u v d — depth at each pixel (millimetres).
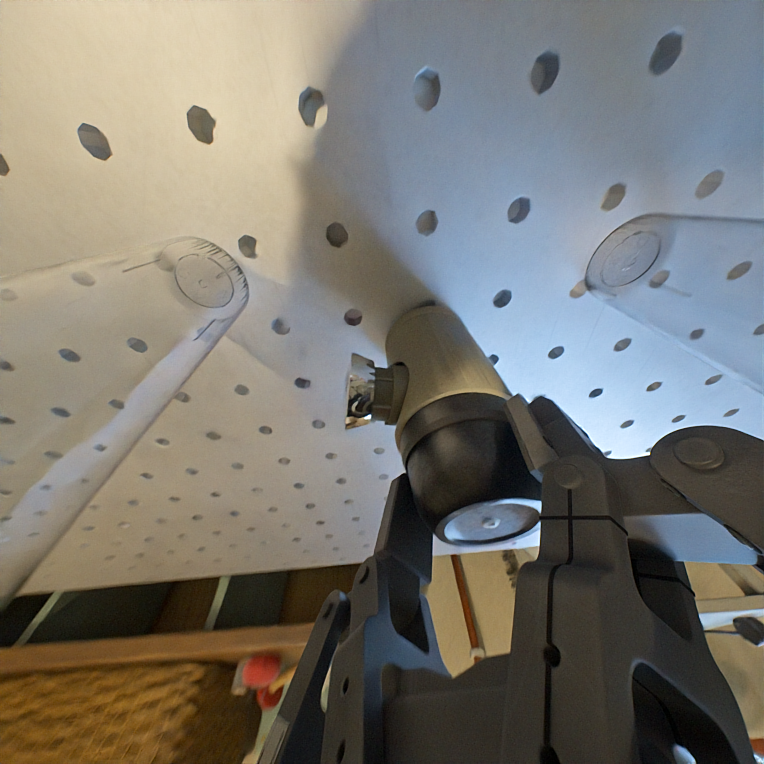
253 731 615
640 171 132
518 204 148
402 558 90
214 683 500
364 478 297
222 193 130
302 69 106
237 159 122
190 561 429
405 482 117
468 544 99
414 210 138
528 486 79
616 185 140
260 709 640
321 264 153
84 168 122
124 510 318
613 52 107
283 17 98
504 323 182
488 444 85
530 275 162
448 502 82
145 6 95
